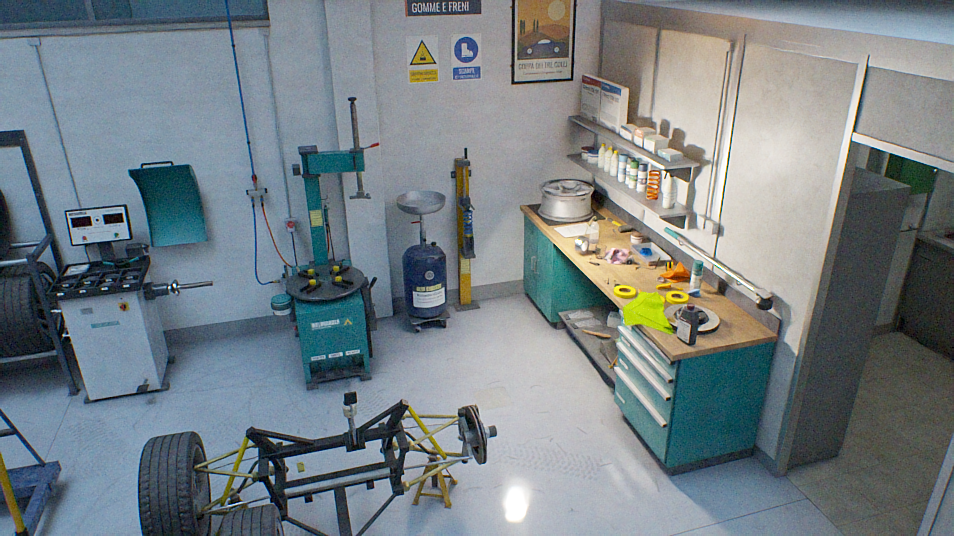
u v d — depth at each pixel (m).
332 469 4.177
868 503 3.874
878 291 3.742
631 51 5.104
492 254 6.075
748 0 5.651
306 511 3.860
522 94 5.554
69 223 4.688
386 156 5.423
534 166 5.848
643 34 4.904
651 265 4.758
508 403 4.784
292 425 4.572
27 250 4.902
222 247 5.323
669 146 4.767
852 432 4.453
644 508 3.864
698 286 4.371
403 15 5.029
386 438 3.931
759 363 3.925
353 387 4.972
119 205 4.763
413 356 5.353
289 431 4.514
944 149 2.748
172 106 4.809
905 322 5.592
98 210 4.727
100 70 4.584
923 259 5.277
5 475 2.664
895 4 5.198
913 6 5.000
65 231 4.928
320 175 5.055
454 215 5.809
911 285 5.415
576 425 4.553
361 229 5.546
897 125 2.949
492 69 5.395
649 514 3.822
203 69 4.773
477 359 5.307
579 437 4.440
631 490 3.995
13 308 4.445
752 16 4.185
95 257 5.065
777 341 3.917
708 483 4.042
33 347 4.605
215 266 5.367
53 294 4.382
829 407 4.023
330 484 3.463
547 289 5.630
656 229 5.094
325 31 4.912
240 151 5.072
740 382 3.942
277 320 5.711
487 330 5.716
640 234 5.121
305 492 3.435
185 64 4.725
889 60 2.935
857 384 4.015
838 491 3.964
